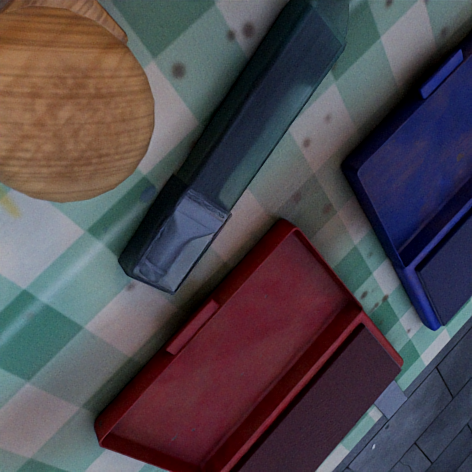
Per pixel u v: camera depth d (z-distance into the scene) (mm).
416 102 170
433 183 205
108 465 172
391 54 164
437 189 208
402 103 174
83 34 52
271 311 183
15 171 53
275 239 161
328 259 191
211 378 180
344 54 153
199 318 154
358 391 222
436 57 176
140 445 173
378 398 258
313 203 173
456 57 169
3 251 121
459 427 2425
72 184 56
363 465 1992
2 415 140
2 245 120
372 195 187
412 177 196
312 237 181
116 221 134
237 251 163
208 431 192
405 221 205
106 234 134
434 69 178
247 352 185
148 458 170
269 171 156
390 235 204
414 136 186
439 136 194
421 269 207
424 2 162
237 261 165
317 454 225
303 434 211
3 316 128
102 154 55
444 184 210
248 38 133
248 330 180
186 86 129
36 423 148
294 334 196
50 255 128
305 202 171
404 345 255
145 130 59
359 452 1925
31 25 50
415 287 217
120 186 130
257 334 184
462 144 205
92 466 168
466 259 225
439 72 167
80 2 93
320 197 174
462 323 282
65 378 147
